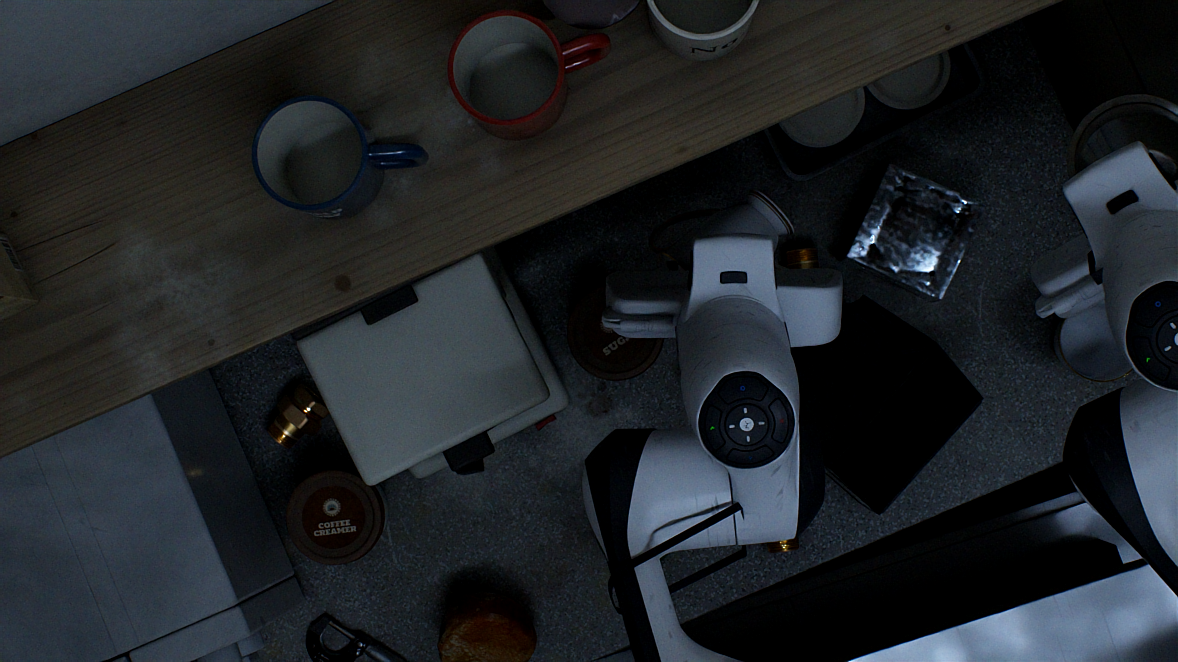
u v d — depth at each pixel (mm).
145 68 1314
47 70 1223
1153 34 1601
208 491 1670
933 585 2594
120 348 1339
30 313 1344
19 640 1615
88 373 1339
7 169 1350
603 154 1329
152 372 1337
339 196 1240
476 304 1567
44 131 1350
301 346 1574
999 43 1868
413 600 1869
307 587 1875
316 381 1573
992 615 1847
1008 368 1852
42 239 1346
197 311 1338
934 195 1790
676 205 1876
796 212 1870
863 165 1869
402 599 1870
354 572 1873
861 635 2496
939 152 1866
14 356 1343
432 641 1866
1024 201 1859
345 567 1874
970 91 1845
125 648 1610
